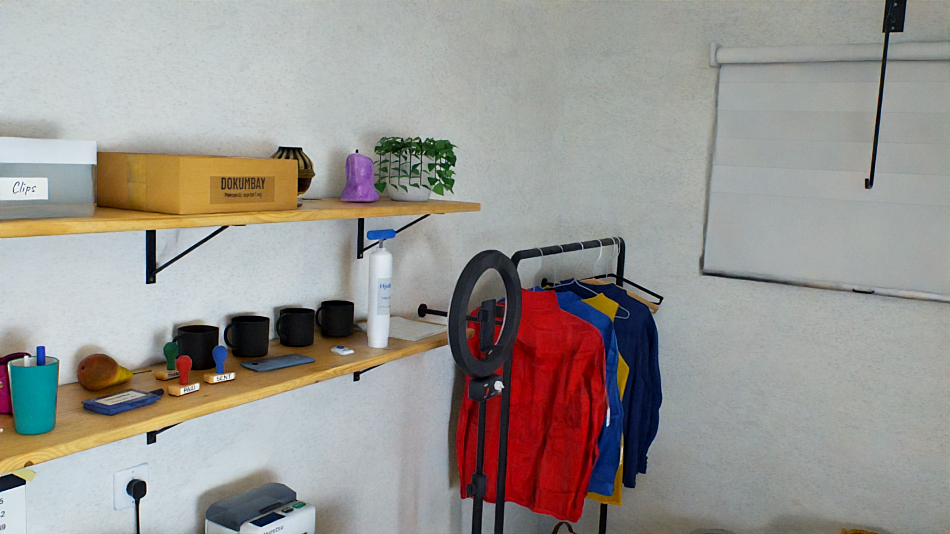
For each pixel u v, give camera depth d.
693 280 3.116
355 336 2.186
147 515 1.848
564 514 2.578
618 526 3.360
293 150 1.835
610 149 3.241
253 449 2.097
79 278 1.650
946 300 2.657
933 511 2.764
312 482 2.298
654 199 3.167
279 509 1.901
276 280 2.101
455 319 1.958
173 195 1.476
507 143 2.984
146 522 1.848
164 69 1.762
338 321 2.160
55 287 1.610
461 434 2.750
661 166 3.142
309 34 2.106
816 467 2.945
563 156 3.347
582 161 3.306
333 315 2.157
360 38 2.268
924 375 2.744
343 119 2.246
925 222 2.679
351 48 2.242
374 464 2.527
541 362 2.593
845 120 2.779
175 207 1.476
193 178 1.490
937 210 2.659
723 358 3.083
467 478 2.759
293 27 2.057
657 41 3.109
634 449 2.913
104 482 1.747
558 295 2.701
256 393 1.667
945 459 2.733
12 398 1.349
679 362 3.171
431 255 2.661
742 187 2.968
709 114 3.033
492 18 2.813
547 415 2.630
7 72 1.491
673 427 3.205
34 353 1.589
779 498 3.021
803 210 2.867
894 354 2.785
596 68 3.243
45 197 1.289
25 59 1.515
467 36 2.699
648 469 3.273
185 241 1.855
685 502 3.206
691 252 3.111
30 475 1.606
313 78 2.134
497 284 3.033
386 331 2.076
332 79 2.193
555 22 3.189
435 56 2.565
